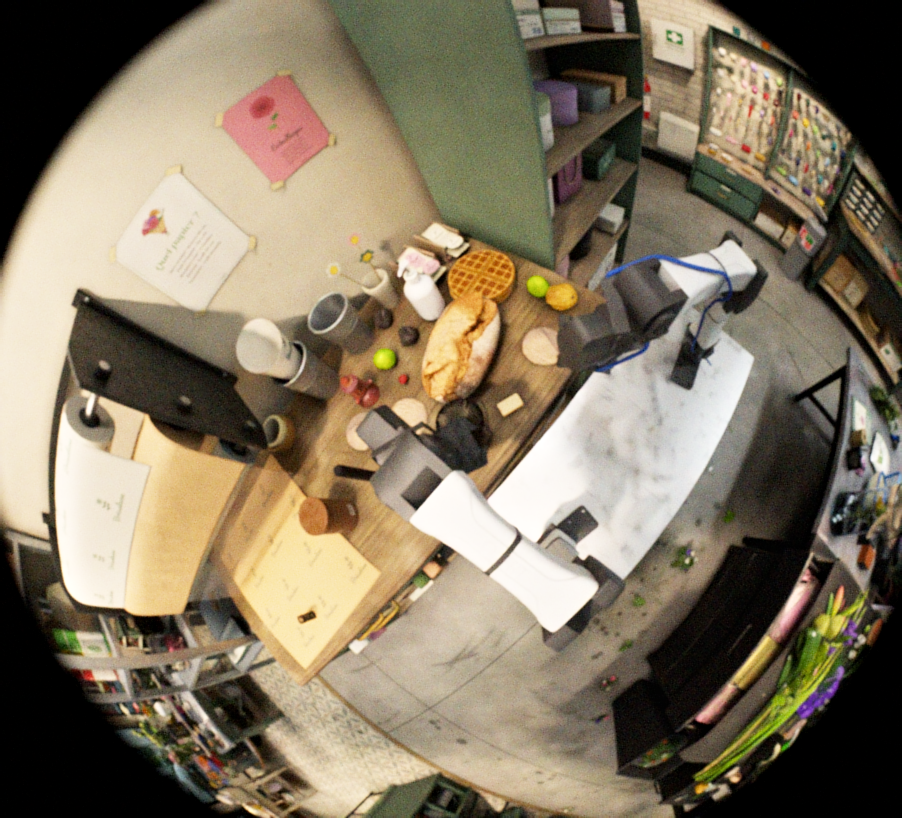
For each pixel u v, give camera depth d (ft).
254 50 0.592
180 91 0.465
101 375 0.719
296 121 1.329
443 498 0.912
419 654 4.404
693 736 1.027
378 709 4.095
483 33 0.729
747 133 2.838
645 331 1.044
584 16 0.909
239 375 2.341
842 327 3.319
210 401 1.637
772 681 0.777
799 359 3.820
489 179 2.031
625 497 2.133
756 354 4.243
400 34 0.845
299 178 1.721
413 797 2.266
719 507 3.838
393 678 4.317
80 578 0.531
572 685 3.561
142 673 4.240
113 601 0.795
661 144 5.300
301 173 1.703
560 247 2.814
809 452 3.316
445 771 3.158
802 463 3.342
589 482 2.246
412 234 3.025
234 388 2.152
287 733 4.032
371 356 2.747
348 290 2.854
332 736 3.911
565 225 2.884
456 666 4.187
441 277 2.807
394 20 0.715
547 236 2.281
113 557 0.840
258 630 2.254
